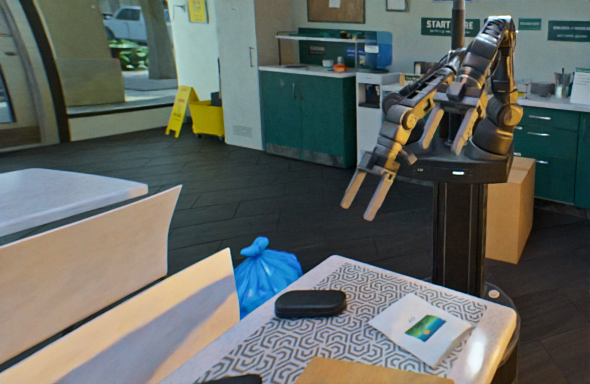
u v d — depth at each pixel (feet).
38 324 4.771
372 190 11.606
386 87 11.859
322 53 15.061
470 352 2.790
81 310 4.950
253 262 6.453
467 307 3.225
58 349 3.108
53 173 6.091
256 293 6.125
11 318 4.638
